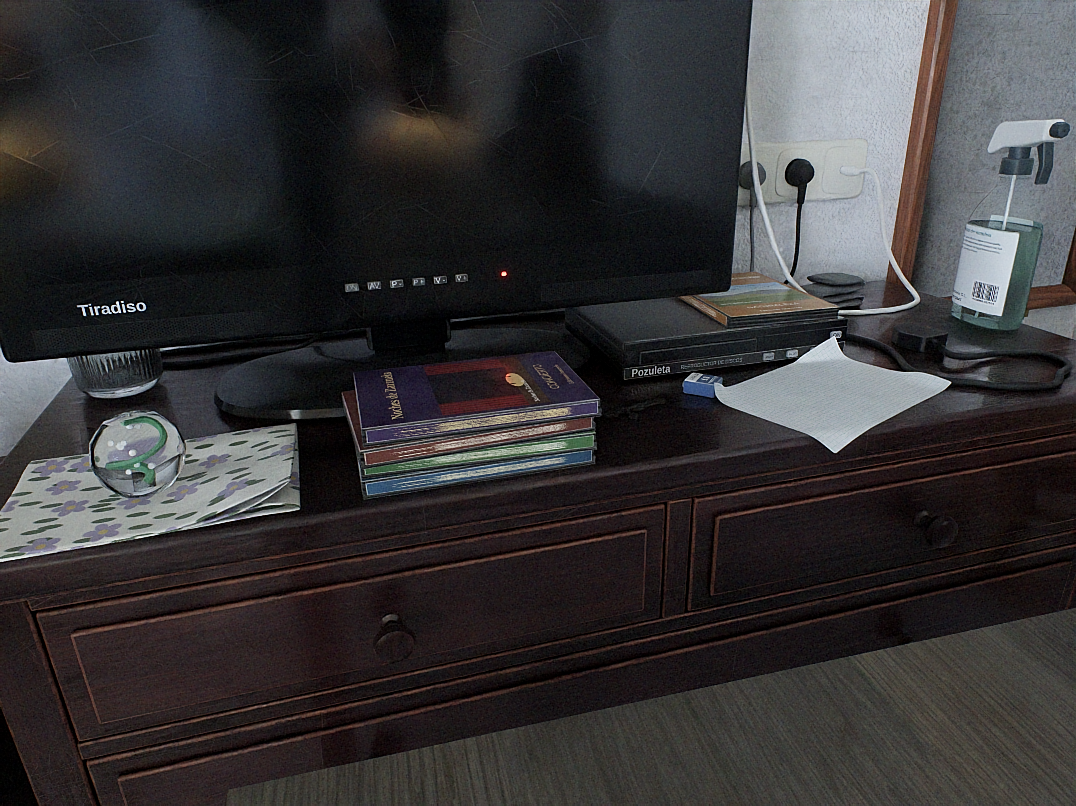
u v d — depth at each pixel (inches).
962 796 15.49
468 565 24.73
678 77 29.95
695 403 29.30
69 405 30.62
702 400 29.56
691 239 32.70
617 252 31.97
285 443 25.50
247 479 23.00
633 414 28.22
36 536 21.30
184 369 34.40
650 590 27.63
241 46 25.44
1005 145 35.29
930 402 28.86
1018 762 16.23
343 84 26.72
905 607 31.57
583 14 28.10
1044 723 17.20
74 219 25.93
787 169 42.98
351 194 28.13
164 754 24.40
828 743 16.82
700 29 29.50
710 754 16.62
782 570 28.80
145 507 22.66
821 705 17.85
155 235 26.80
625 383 31.47
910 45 42.80
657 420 27.88
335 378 30.29
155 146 25.81
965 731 17.04
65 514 22.40
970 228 37.11
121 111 25.17
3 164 24.79
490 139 28.81
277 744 25.22
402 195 28.66
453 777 16.21
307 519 22.07
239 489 22.47
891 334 36.79
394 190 28.51
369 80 26.91
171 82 25.26
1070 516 32.41
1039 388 29.58
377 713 26.20
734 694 18.24
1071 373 31.36
